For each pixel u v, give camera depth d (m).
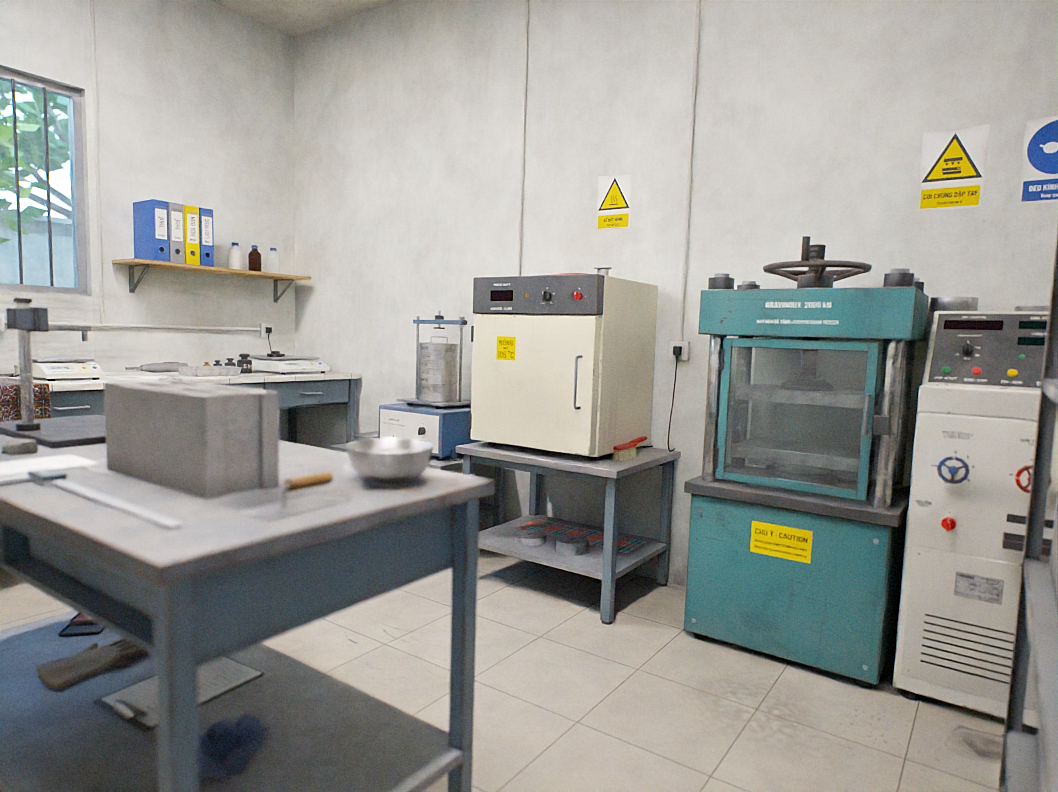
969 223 2.391
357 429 4.305
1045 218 2.270
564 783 1.702
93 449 1.684
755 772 1.769
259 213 4.316
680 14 2.938
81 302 3.529
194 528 1.055
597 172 3.216
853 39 2.563
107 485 1.316
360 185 4.148
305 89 4.383
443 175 3.763
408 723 1.593
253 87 4.212
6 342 3.278
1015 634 1.698
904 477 2.558
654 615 2.757
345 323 4.306
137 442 1.367
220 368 3.584
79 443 1.722
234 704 1.650
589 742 1.877
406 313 3.994
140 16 3.648
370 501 1.256
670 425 3.086
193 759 0.972
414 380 3.991
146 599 1.113
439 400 3.419
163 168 3.811
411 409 3.341
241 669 1.810
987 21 2.325
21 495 1.221
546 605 2.824
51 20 3.320
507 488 3.646
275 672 1.809
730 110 2.842
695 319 2.987
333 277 4.344
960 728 2.004
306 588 1.161
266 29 4.251
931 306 2.327
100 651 1.836
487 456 2.901
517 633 2.550
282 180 4.431
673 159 2.998
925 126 2.448
